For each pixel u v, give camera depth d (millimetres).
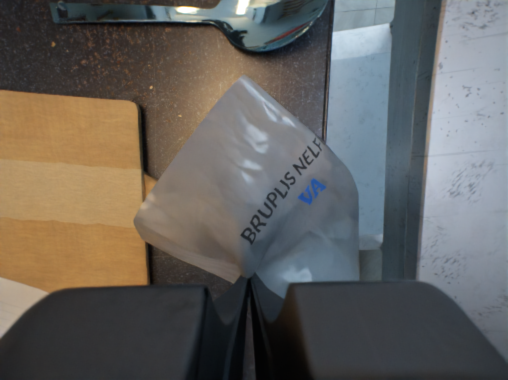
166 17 147
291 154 134
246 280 112
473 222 141
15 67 167
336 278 152
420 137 138
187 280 197
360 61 728
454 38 121
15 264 195
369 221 844
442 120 129
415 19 141
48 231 186
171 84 161
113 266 190
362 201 829
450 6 118
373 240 965
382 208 830
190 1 149
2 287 201
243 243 115
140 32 155
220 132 128
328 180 149
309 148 139
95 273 193
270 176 127
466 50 122
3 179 179
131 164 168
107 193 175
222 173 123
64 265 193
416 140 142
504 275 147
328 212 155
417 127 140
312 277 147
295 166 134
